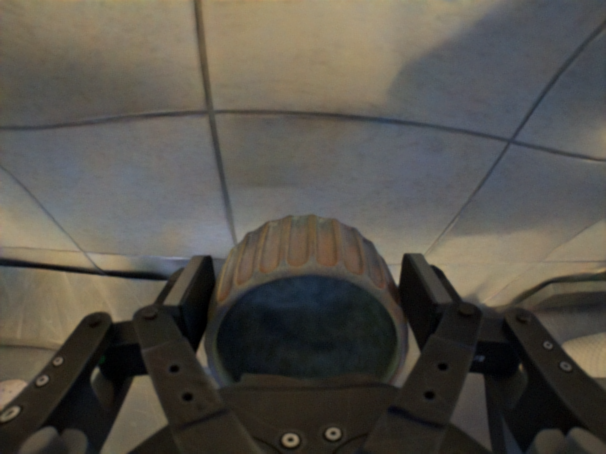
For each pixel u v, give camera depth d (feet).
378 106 0.583
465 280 1.374
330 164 0.729
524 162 0.690
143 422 1.135
